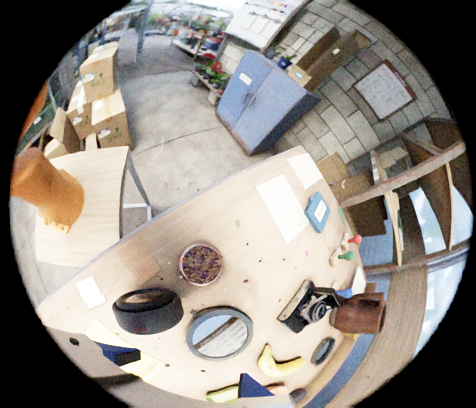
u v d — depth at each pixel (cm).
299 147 45.6
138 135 105.8
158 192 102.9
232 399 9.4
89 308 9.1
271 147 180.5
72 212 18.9
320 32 46.3
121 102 58.8
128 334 11.0
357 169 111.9
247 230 26.7
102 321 9.5
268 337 20.8
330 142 121.0
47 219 11.8
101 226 25.1
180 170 116.8
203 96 160.9
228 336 16.9
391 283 35.8
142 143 106.1
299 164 41.5
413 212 50.4
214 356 14.3
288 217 32.2
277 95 91.9
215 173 131.5
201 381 11.3
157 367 9.8
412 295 19.4
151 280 16.8
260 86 96.2
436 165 12.4
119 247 15.9
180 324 16.0
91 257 21.1
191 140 130.8
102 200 26.8
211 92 149.1
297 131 142.2
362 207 67.1
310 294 25.7
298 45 72.6
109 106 53.5
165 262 18.7
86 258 20.1
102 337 7.6
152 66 141.1
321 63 48.5
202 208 24.2
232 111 134.6
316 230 34.9
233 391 11.3
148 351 11.0
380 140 78.8
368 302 22.8
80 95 38.1
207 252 21.0
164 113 125.6
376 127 75.8
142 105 115.1
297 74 74.6
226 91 123.0
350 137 101.9
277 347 20.4
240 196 28.3
